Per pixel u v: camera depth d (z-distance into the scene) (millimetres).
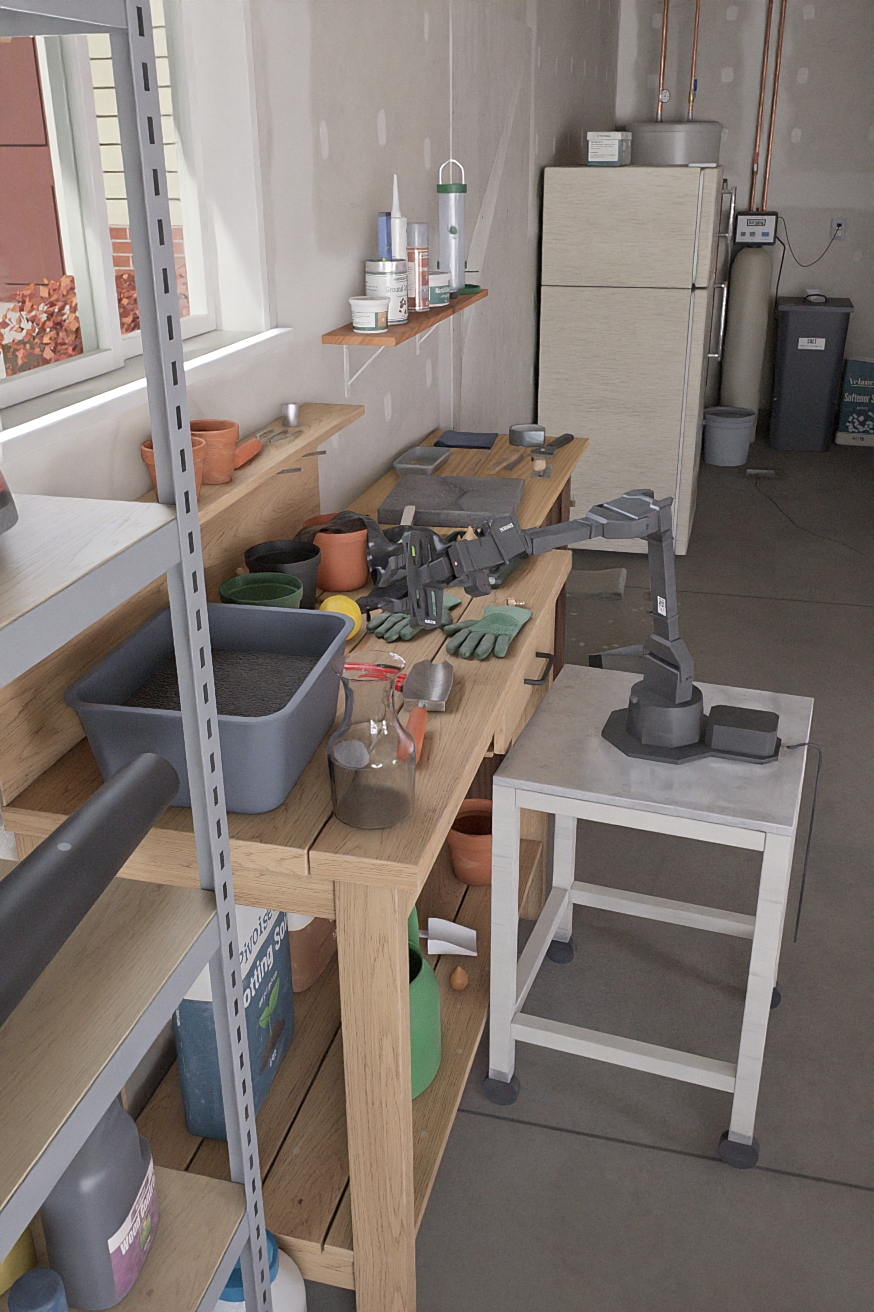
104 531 992
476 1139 2132
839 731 3589
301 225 2311
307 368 2417
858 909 2760
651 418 4802
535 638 2039
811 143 6528
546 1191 2026
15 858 1558
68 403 1593
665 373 4718
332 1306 1829
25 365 5130
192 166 2069
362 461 2827
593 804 1876
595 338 4734
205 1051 1770
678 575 4886
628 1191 2024
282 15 2129
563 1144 2120
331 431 2215
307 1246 1685
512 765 1951
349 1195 1753
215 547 2018
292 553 2096
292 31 2179
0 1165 905
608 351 4741
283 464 1998
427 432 3383
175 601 1108
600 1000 2475
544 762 1960
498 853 1975
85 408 1562
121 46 919
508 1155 2098
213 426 1876
